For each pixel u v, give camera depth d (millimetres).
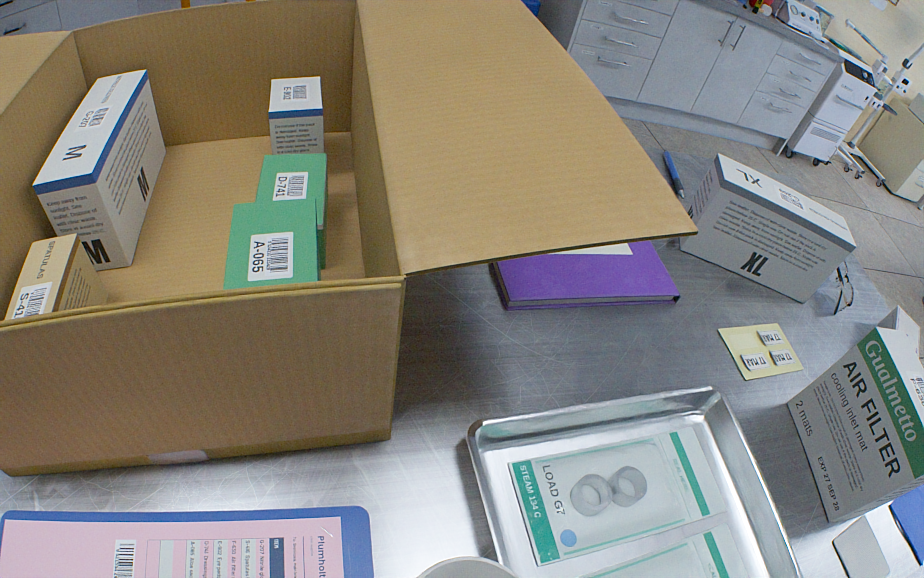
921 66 2724
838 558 433
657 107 2643
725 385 517
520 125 315
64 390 247
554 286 515
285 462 388
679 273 597
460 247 260
